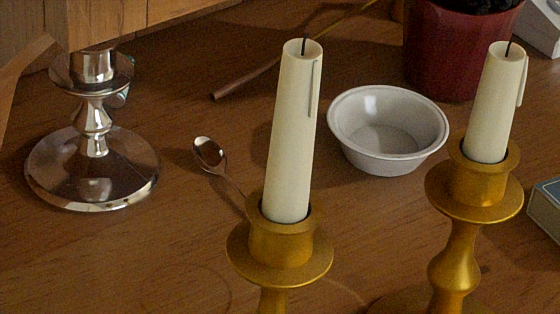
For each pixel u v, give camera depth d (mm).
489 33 879
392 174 845
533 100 936
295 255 590
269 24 987
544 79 960
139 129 867
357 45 974
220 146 860
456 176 639
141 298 740
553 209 806
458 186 640
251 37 970
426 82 917
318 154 863
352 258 784
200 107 893
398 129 883
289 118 544
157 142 858
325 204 822
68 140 828
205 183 828
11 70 600
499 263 792
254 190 596
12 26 561
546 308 764
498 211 641
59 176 803
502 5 847
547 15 971
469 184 635
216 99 897
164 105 891
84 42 526
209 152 846
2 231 775
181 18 972
